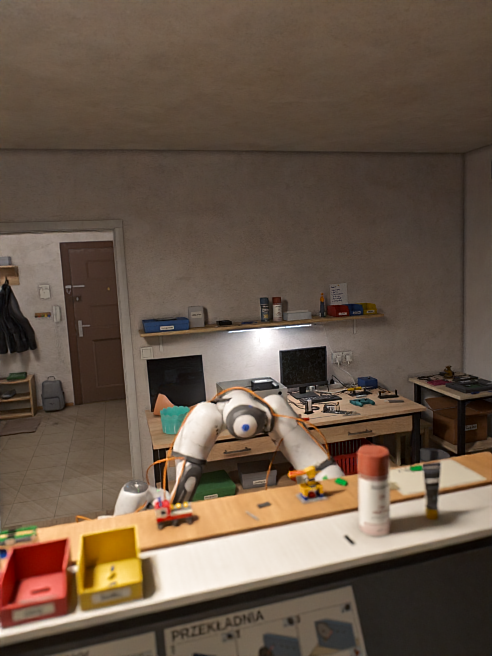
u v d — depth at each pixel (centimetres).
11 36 167.9
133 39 174.9
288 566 94.5
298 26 171.4
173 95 234.6
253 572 93.2
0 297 606.6
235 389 156.6
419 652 110.5
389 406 338.4
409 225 401.2
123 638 99.9
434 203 405.1
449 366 403.6
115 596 85.9
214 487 329.3
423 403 422.8
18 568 93.5
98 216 338.2
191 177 351.8
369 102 260.2
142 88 223.4
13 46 175.4
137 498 145.5
